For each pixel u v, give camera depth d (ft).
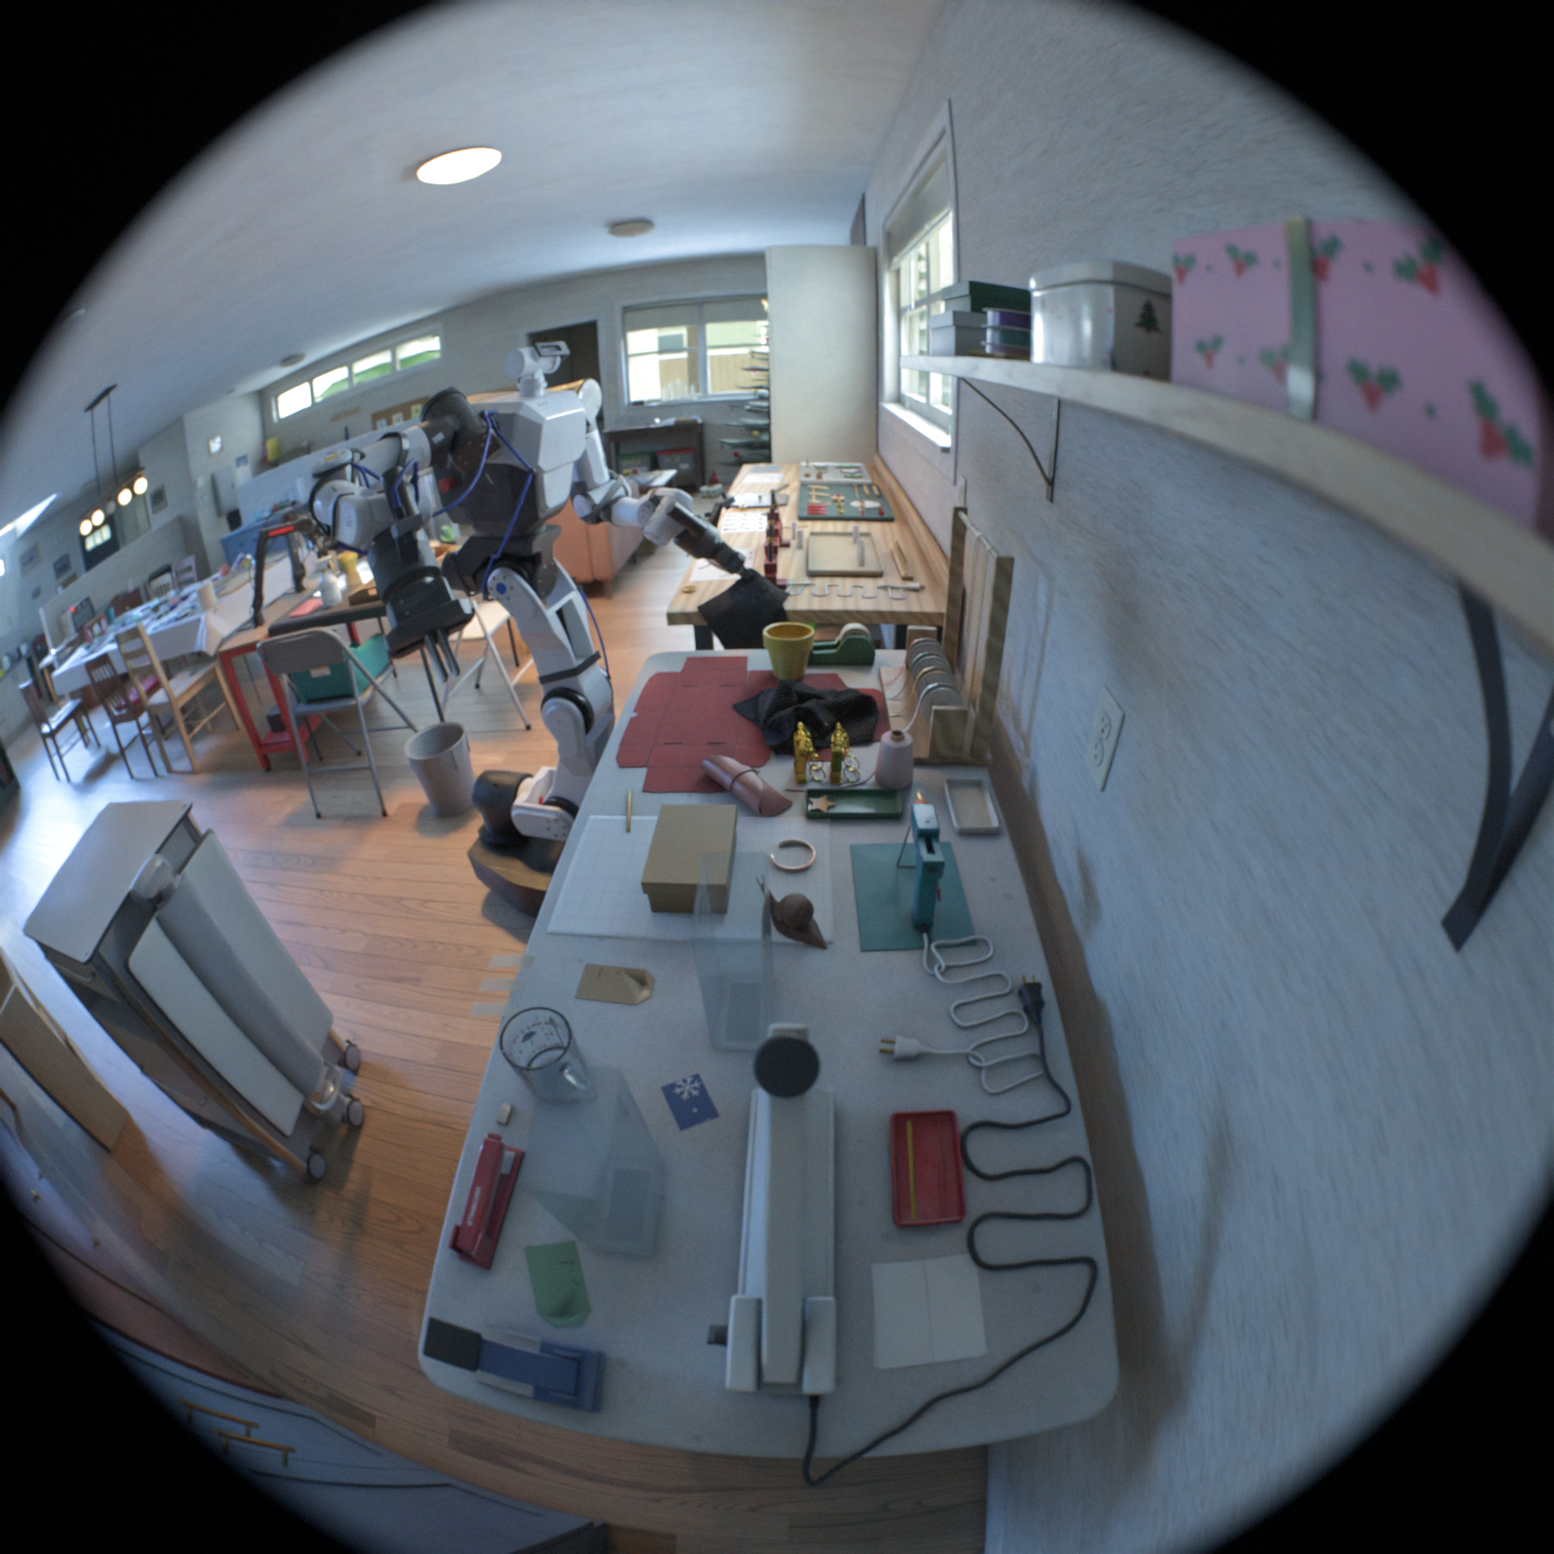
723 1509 2.039
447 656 2.417
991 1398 1.240
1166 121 0.848
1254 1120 1.267
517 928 6.003
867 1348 1.439
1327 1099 0.990
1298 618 1.209
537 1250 1.679
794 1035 1.485
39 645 13.022
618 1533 1.781
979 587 4.494
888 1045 2.351
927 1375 1.341
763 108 4.575
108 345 3.466
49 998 4.166
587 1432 1.164
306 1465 0.887
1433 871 0.767
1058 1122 2.024
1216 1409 0.846
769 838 3.287
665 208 9.442
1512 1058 0.444
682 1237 1.764
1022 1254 1.643
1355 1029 0.950
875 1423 1.218
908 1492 2.103
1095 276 0.856
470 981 5.474
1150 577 2.003
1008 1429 1.134
